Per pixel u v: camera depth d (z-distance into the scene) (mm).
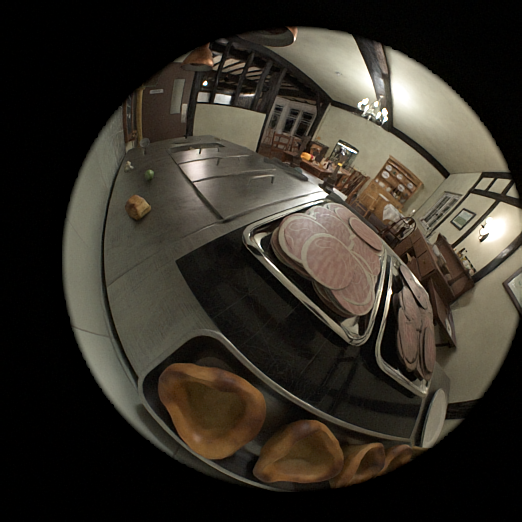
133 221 136
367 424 86
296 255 180
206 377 60
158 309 104
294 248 187
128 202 115
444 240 1302
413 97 608
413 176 2570
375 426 82
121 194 140
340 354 152
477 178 717
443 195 1969
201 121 1284
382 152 2891
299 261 176
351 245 250
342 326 172
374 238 314
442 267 816
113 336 53
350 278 193
